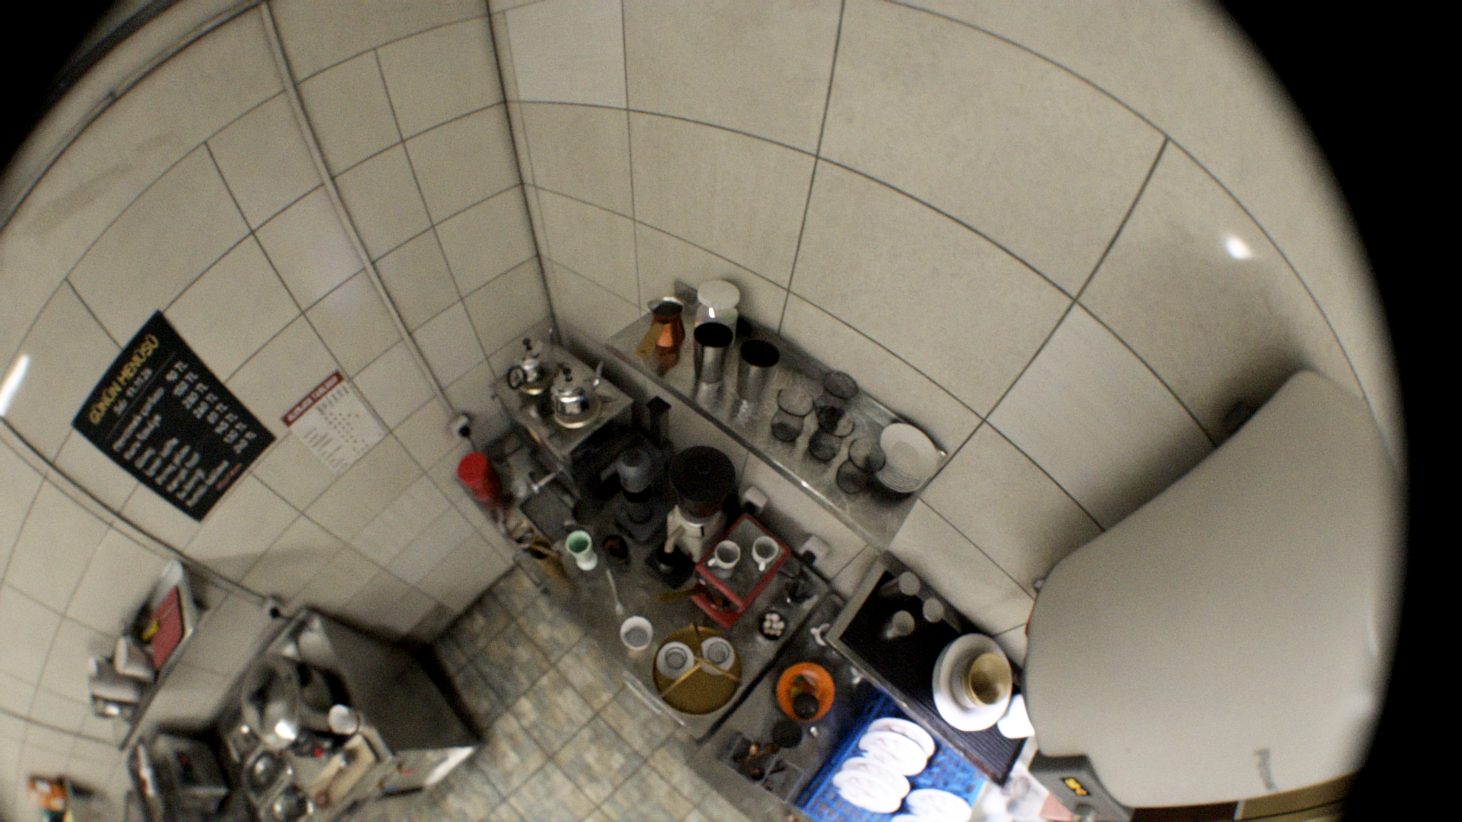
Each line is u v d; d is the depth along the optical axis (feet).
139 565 1.934
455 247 3.168
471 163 2.694
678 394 2.528
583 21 1.531
